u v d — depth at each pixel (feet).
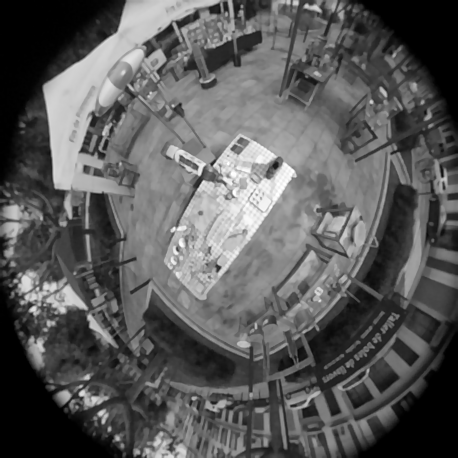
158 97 5.856
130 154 6.973
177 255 3.796
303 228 5.184
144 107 6.326
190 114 5.526
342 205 4.084
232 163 3.194
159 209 6.484
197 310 6.771
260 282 5.796
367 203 3.959
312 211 5.012
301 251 5.295
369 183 3.704
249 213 3.255
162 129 6.019
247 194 3.216
